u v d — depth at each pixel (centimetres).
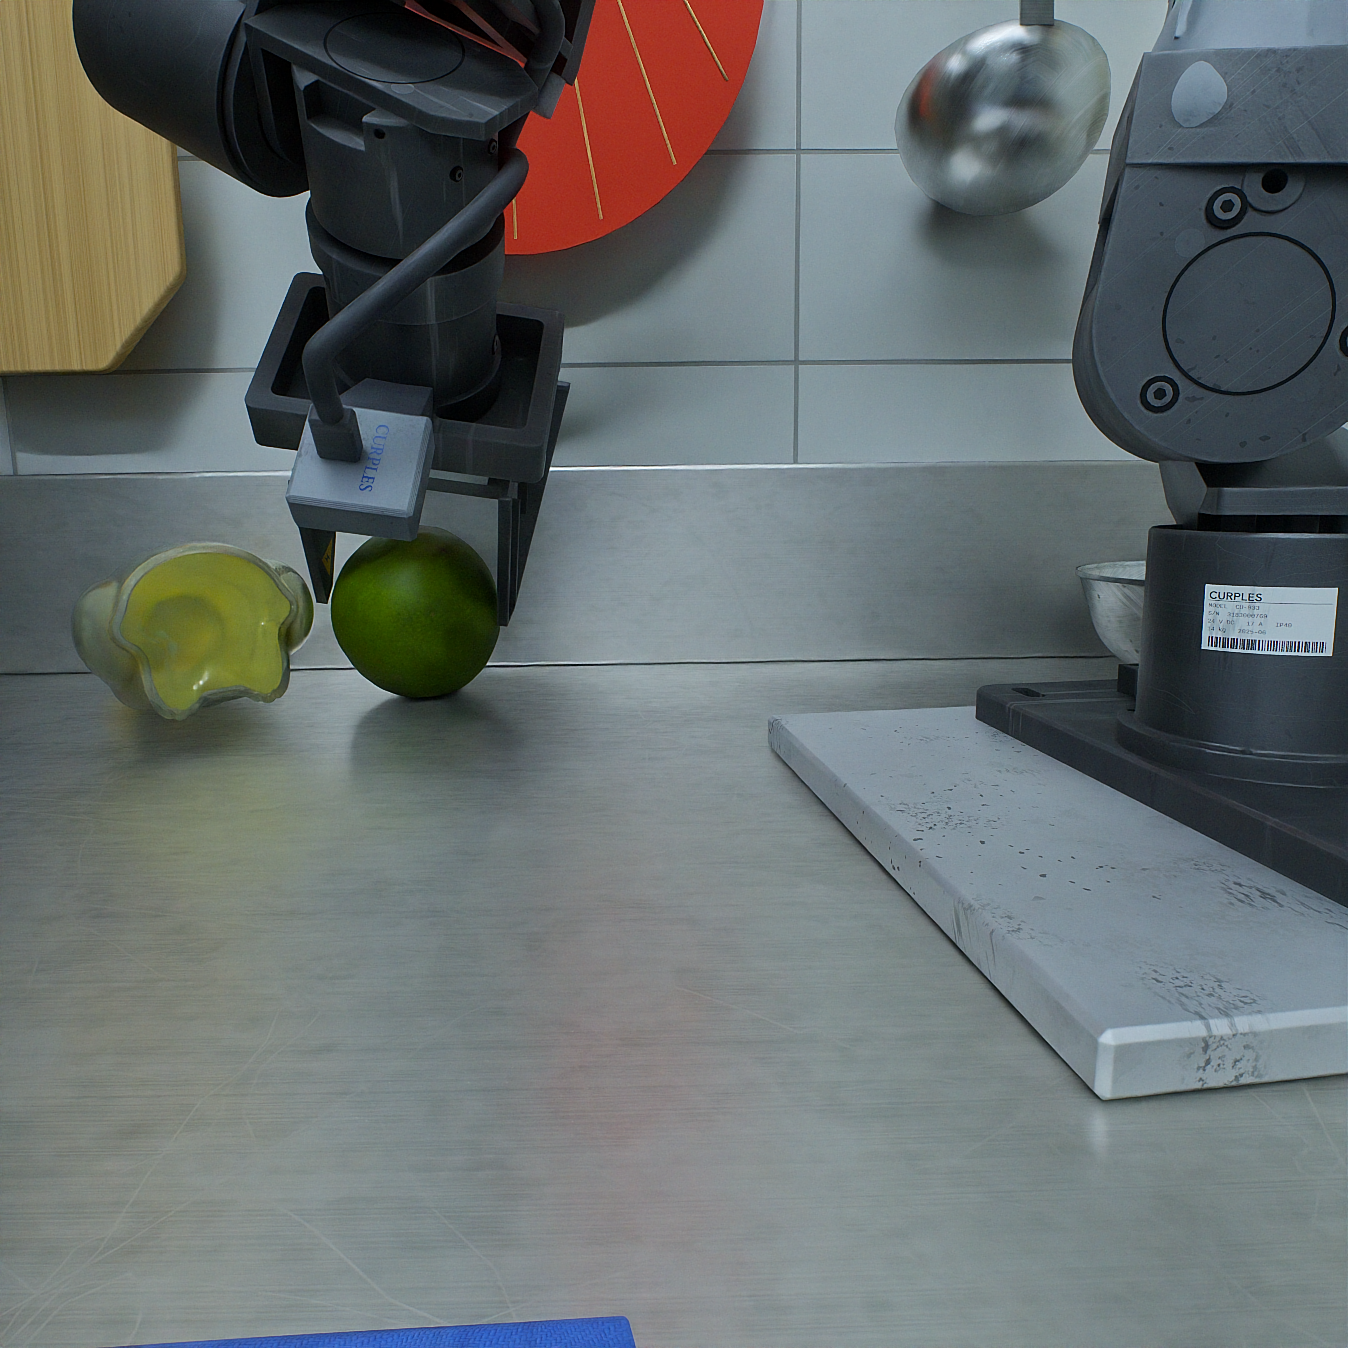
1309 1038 14.8
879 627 51.5
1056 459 52.3
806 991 18.1
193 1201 12.9
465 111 26.2
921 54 48.6
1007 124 41.8
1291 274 21.4
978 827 23.1
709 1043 16.5
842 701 42.3
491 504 50.0
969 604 51.4
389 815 28.3
